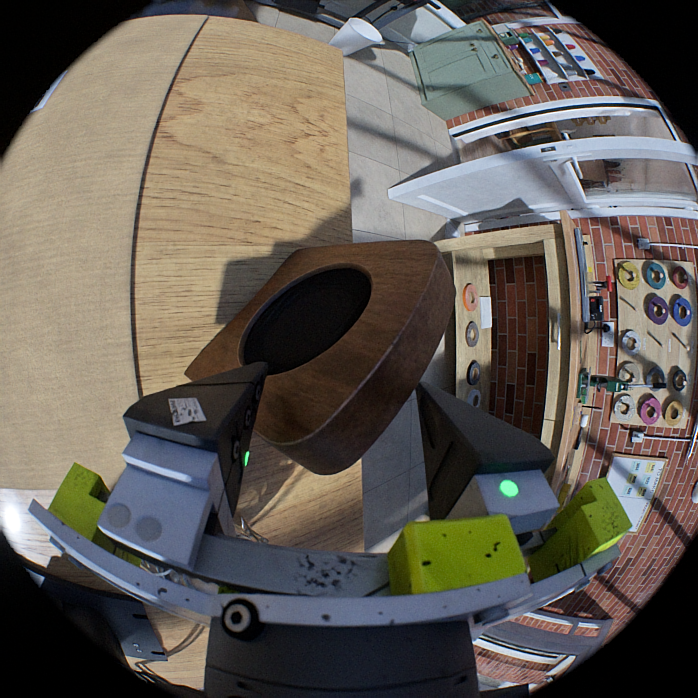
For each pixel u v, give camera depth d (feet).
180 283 0.560
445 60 4.785
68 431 0.385
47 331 0.357
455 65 4.668
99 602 0.305
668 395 3.156
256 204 0.655
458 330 5.457
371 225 4.865
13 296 0.284
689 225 2.234
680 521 2.026
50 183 0.301
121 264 0.461
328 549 0.833
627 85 1.905
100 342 0.443
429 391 0.365
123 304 0.472
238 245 0.637
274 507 0.714
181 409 0.215
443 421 0.294
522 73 3.741
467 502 0.212
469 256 5.689
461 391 5.628
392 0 3.336
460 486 0.230
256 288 0.673
